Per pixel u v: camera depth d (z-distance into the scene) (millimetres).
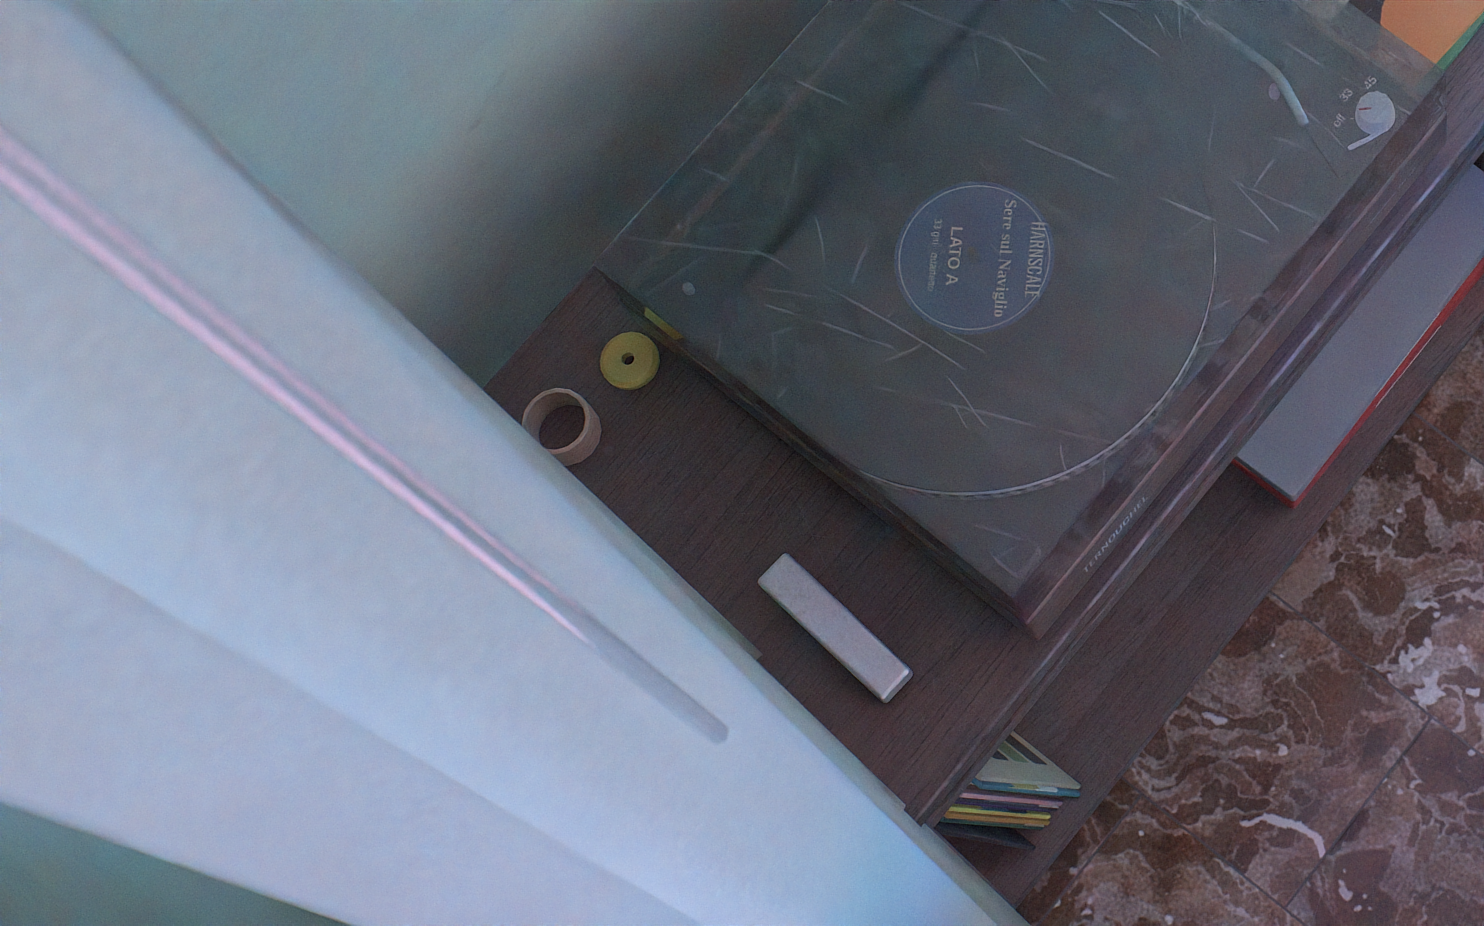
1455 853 2442
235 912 1656
